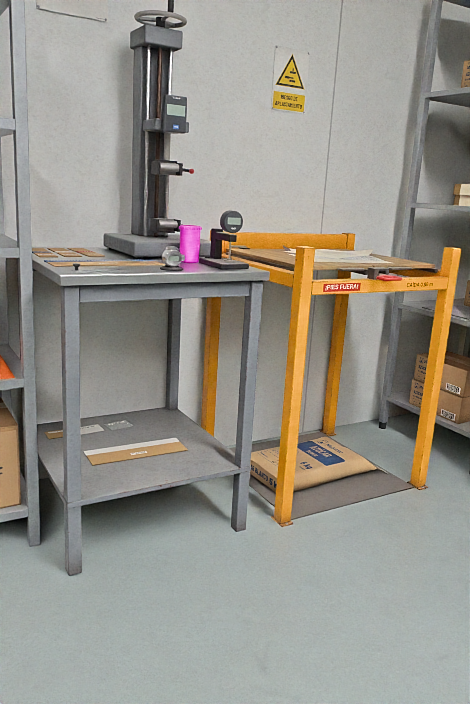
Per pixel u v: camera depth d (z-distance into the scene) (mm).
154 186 1924
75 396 1495
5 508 1696
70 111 1867
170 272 1537
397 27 2388
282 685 1301
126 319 2132
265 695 1273
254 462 2201
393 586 1656
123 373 2178
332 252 2224
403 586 1658
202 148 2111
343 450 2326
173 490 2101
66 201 1929
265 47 2133
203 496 2073
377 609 1559
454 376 2441
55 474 1704
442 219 2777
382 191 2560
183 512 1964
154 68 1831
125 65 1913
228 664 1349
